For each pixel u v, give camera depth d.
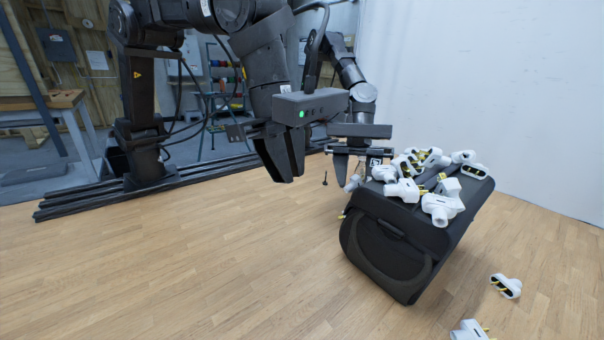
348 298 0.343
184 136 3.689
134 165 0.556
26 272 0.355
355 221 0.362
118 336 0.281
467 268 0.408
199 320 0.303
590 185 0.538
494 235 0.496
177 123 4.393
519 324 0.321
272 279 0.367
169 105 4.397
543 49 0.555
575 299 0.362
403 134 0.901
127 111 0.488
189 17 0.283
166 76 4.194
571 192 0.565
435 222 0.256
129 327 0.291
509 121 0.636
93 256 0.390
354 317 0.318
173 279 0.357
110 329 0.288
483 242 0.473
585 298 0.364
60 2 3.118
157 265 0.380
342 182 0.451
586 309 0.347
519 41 0.583
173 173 0.622
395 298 0.338
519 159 0.632
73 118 1.628
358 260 0.378
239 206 0.546
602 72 0.493
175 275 0.364
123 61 0.420
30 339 0.274
